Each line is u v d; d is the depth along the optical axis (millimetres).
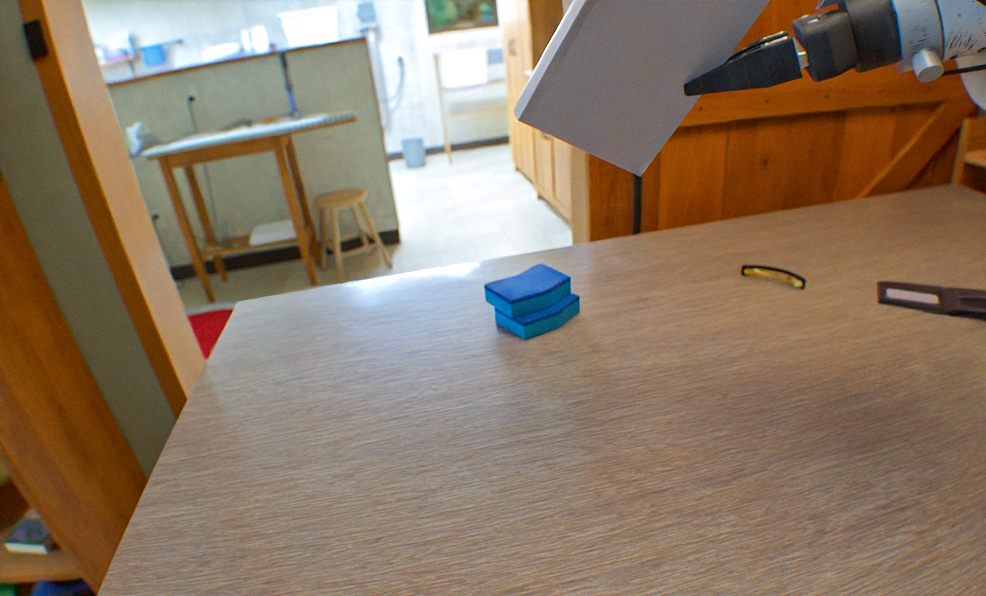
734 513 402
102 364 1033
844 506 389
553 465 474
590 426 514
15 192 863
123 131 2864
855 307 640
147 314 1004
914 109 1021
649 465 460
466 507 443
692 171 1006
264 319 802
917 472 403
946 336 558
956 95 1007
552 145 3254
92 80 892
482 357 642
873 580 329
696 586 353
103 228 920
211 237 3039
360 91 2994
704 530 393
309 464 510
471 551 404
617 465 465
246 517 456
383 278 889
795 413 491
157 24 4759
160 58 4818
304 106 2980
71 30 831
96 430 1011
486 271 866
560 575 376
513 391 577
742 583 349
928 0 298
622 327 667
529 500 442
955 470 395
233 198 3135
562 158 3108
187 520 457
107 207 905
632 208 972
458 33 5234
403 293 828
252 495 480
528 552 397
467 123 5657
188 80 2814
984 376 487
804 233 858
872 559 344
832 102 972
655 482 442
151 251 1047
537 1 3343
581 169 1085
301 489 481
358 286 871
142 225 1024
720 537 385
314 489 480
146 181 3005
